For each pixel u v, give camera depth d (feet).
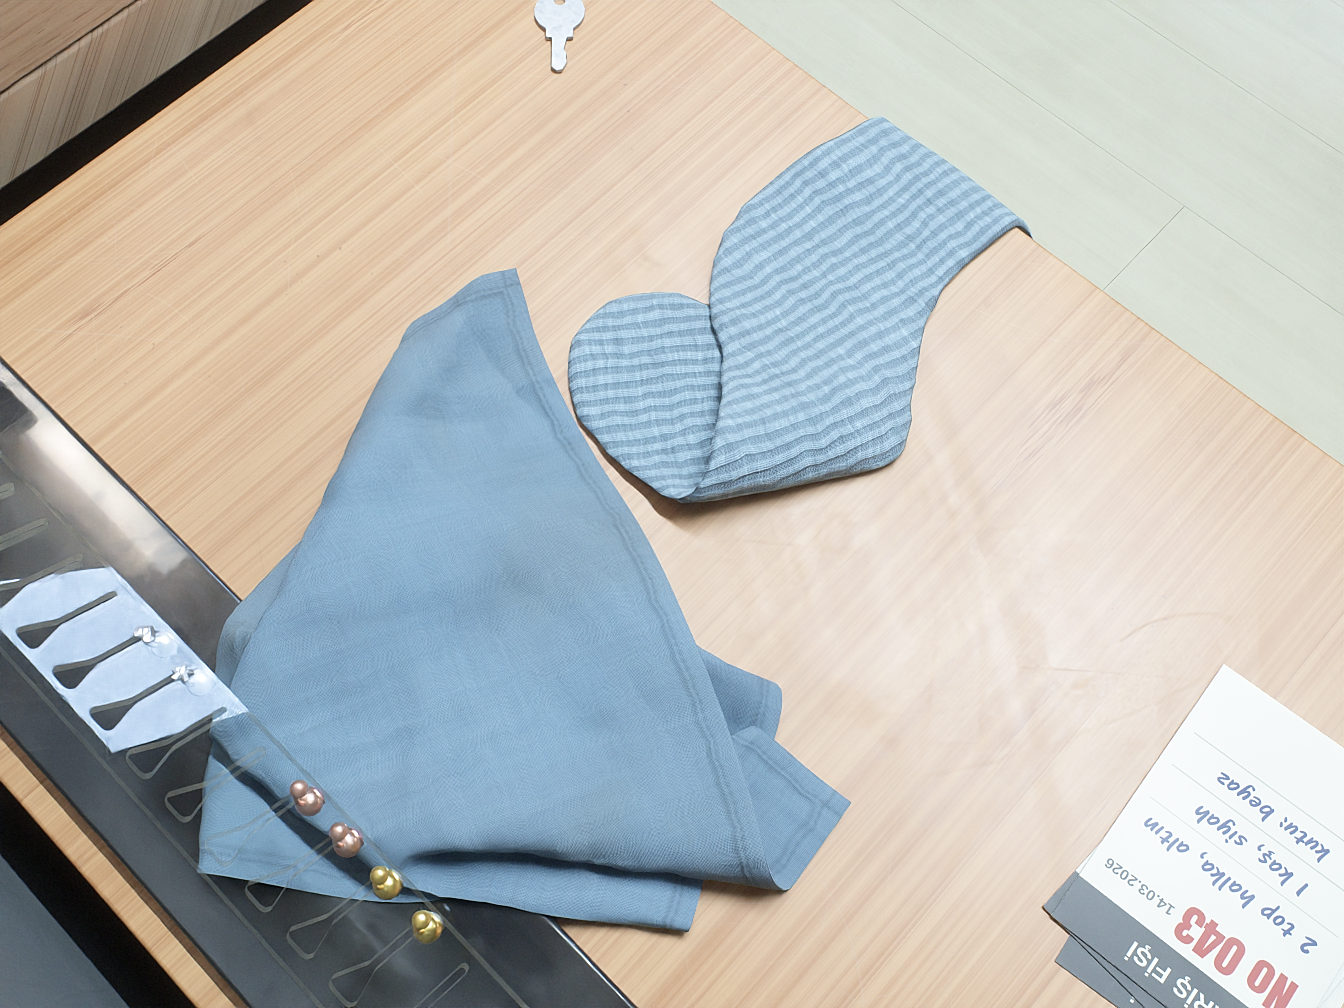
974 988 1.332
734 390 1.533
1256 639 1.474
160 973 1.667
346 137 1.724
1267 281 5.105
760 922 1.353
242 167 1.705
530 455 1.538
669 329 1.602
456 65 1.771
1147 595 1.493
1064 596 1.492
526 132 1.731
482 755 1.341
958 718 1.437
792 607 1.483
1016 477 1.547
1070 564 1.506
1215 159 5.322
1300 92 5.451
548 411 1.569
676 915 1.334
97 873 1.367
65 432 1.529
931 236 1.658
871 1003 1.325
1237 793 1.403
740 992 1.328
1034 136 5.360
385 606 1.375
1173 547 1.516
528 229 1.673
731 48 1.787
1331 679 1.458
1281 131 5.376
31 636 1.436
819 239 1.655
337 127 1.730
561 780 1.340
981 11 5.604
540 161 1.713
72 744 1.391
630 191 1.697
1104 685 1.452
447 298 1.633
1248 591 1.496
